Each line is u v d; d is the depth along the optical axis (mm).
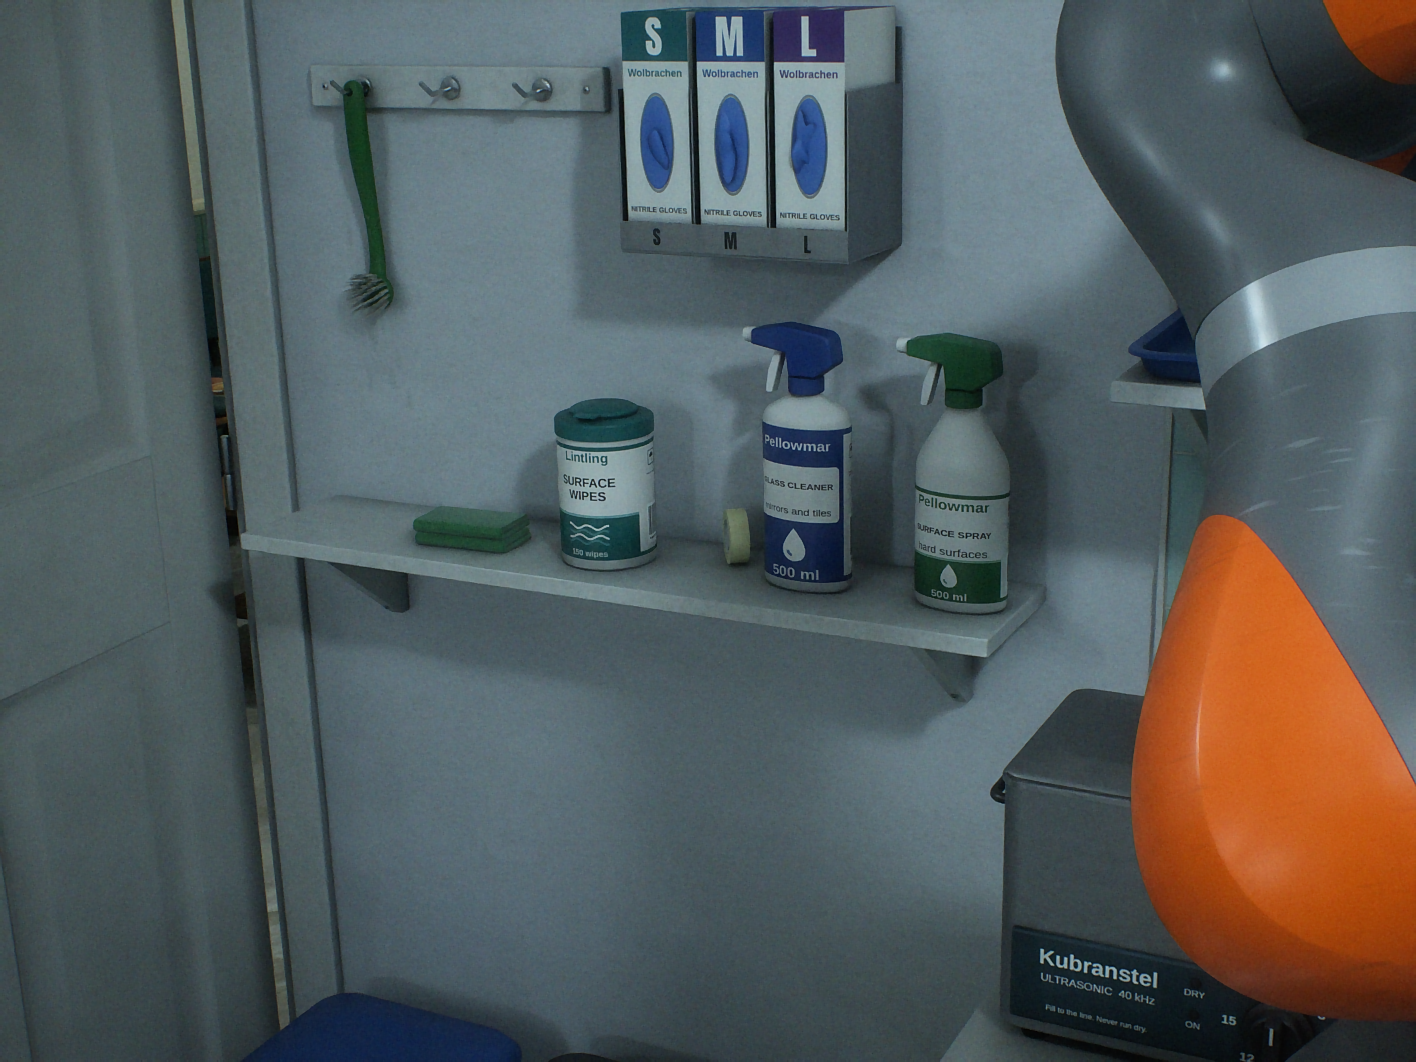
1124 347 1738
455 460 2113
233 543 5575
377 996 2405
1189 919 776
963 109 1743
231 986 2386
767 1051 2151
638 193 1774
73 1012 2137
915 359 1833
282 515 2227
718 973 2151
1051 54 1693
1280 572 787
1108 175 950
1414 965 740
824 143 1676
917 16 1737
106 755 2141
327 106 2039
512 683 2166
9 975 2036
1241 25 911
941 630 1718
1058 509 1811
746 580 1866
